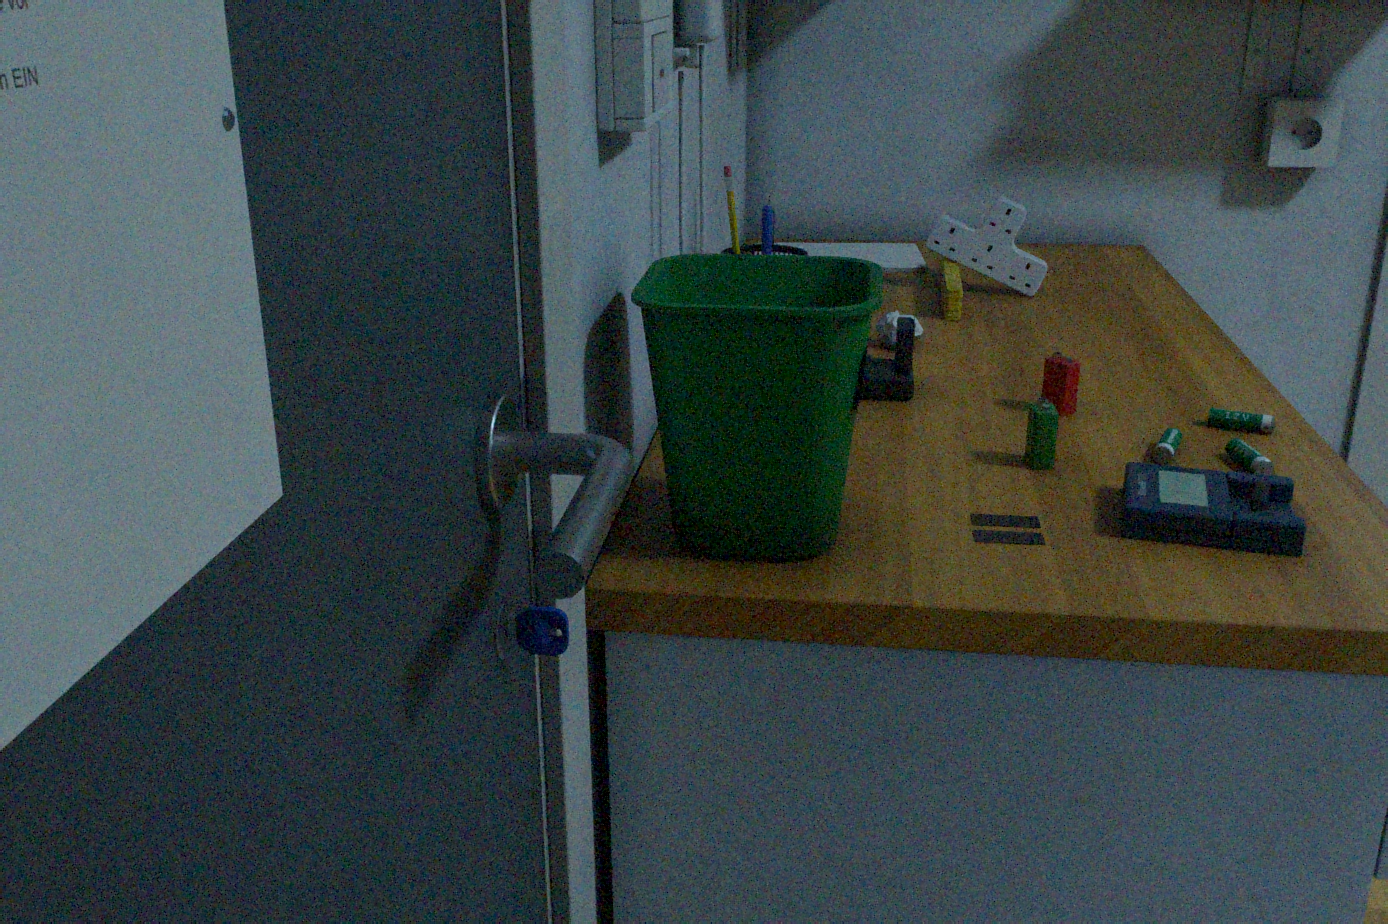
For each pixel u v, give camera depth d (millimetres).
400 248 475
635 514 922
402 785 502
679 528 856
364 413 447
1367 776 803
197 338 329
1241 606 787
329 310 414
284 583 390
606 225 851
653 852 890
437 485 529
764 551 843
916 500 943
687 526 848
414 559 505
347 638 440
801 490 821
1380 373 1788
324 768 425
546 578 483
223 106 337
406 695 502
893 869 870
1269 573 829
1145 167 1746
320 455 412
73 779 287
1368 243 1743
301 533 400
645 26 789
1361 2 1646
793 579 824
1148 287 1546
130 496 301
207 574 343
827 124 1779
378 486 463
